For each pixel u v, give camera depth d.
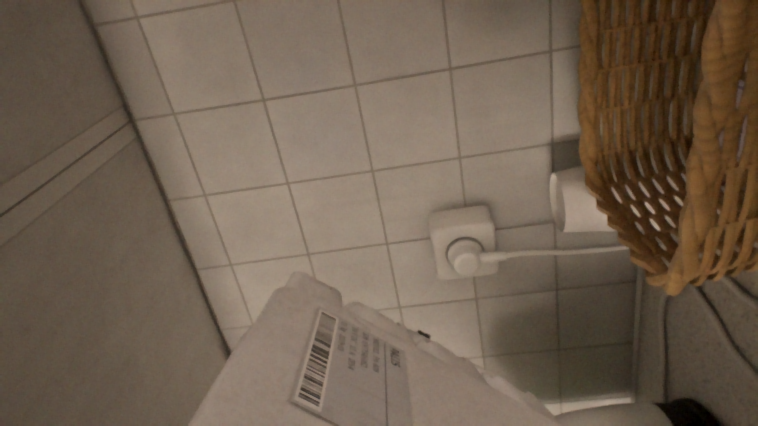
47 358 0.419
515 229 0.628
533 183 0.599
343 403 0.057
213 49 0.540
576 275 0.656
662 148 0.458
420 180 0.602
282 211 0.627
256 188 0.613
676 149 0.455
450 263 0.597
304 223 0.634
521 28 0.521
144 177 0.590
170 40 0.538
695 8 0.406
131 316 0.531
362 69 0.544
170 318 0.602
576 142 0.575
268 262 0.662
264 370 0.056
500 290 0.671
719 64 0.246
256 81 0.554
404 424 0.060
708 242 0.300
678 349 0.578
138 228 0.564
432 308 0.688
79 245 0.471
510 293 0.673
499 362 0.728
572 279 0.659
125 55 0.546
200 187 0.615
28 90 0.439
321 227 0.636
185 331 0.631
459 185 0.603
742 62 0.252
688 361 0.558
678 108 0.444
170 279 0.613
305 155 0.592
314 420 0.053
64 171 0.466
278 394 0.053
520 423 0.078
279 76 0.551
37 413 0.404
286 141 0.584
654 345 0.646
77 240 0.469
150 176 0.602
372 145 0.583
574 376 0.735
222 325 0.713
